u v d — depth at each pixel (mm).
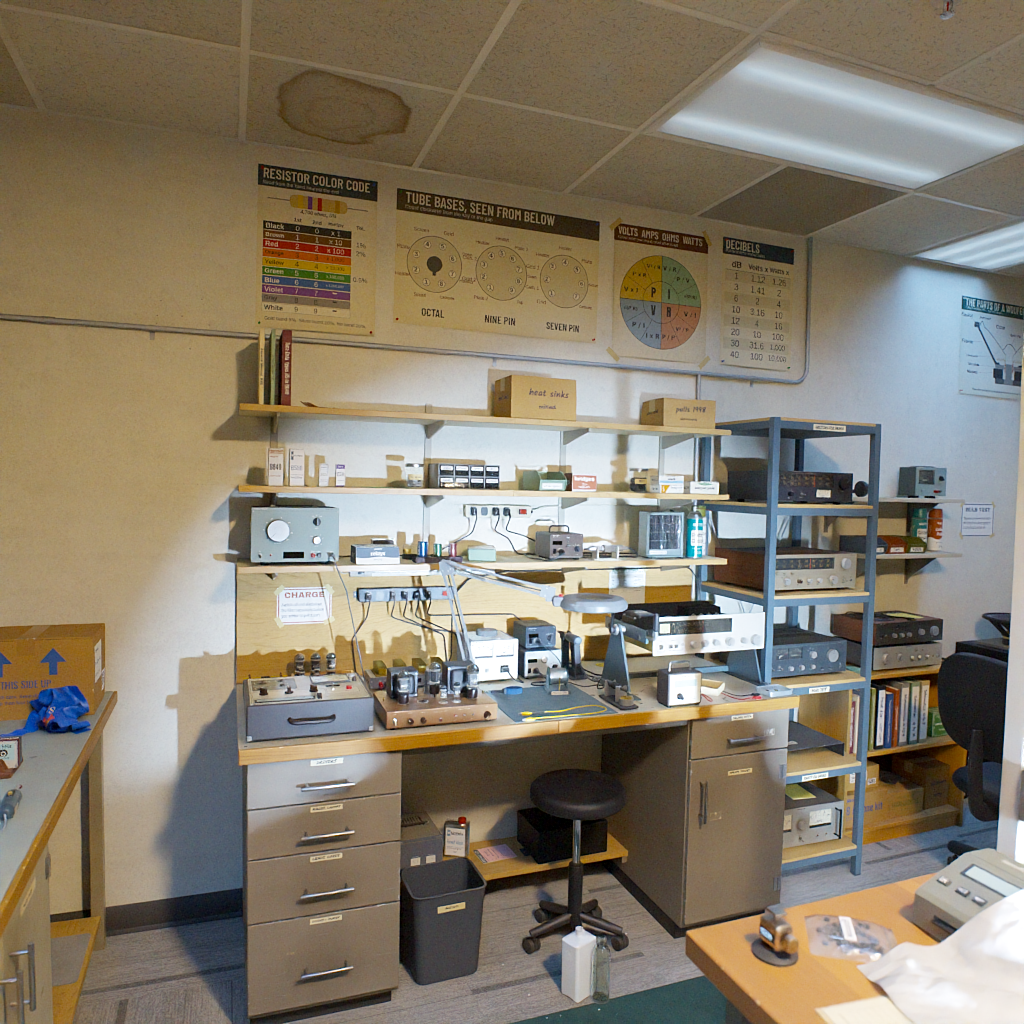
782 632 3262
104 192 2461
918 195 2921
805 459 3520
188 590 2606
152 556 2561
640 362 3191
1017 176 2705
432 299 2862
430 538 2903
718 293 3314
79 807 2511
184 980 2338
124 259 2492
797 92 2175
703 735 2551
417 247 2834
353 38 1969
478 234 2914
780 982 1102
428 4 1819
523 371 3008
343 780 2128
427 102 2305
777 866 2690
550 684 2743
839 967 1138
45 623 2455
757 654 3009
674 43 1959
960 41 1898
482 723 2286
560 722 2332
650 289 3189
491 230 2933
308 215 2689
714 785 2576
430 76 2157
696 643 2588
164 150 2519
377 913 2179
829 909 1300
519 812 2973
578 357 3089
